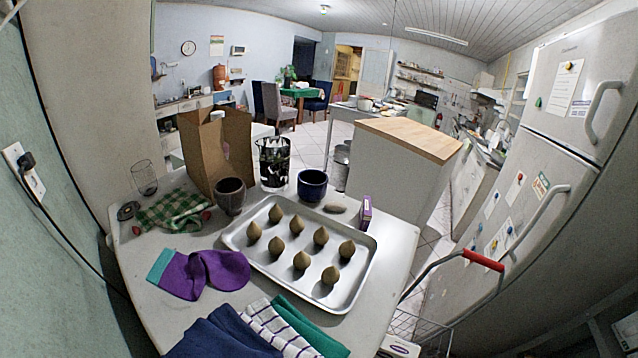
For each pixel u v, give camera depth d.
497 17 0.992
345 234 0.445
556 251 0.270
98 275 0.210
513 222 0.482
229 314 0.242
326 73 5.148
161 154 0.587
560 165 0.276
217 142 0.423
